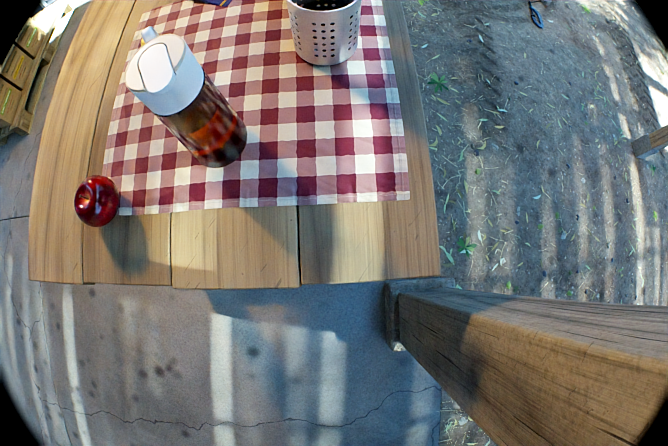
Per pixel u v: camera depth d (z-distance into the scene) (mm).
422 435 1137
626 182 1294
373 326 1201
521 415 291
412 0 1409
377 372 1177
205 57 477
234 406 1150
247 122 460
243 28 485
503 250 1243
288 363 1179
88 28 500
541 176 1287
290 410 1152
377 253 438
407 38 484
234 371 1171
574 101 1347
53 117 468
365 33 484
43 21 1301
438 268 436
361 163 453
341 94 467
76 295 1196
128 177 449
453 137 1303
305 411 1152
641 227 1261
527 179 1284
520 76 1356
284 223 442
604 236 1254
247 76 471
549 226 1258
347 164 453
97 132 461
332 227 442
